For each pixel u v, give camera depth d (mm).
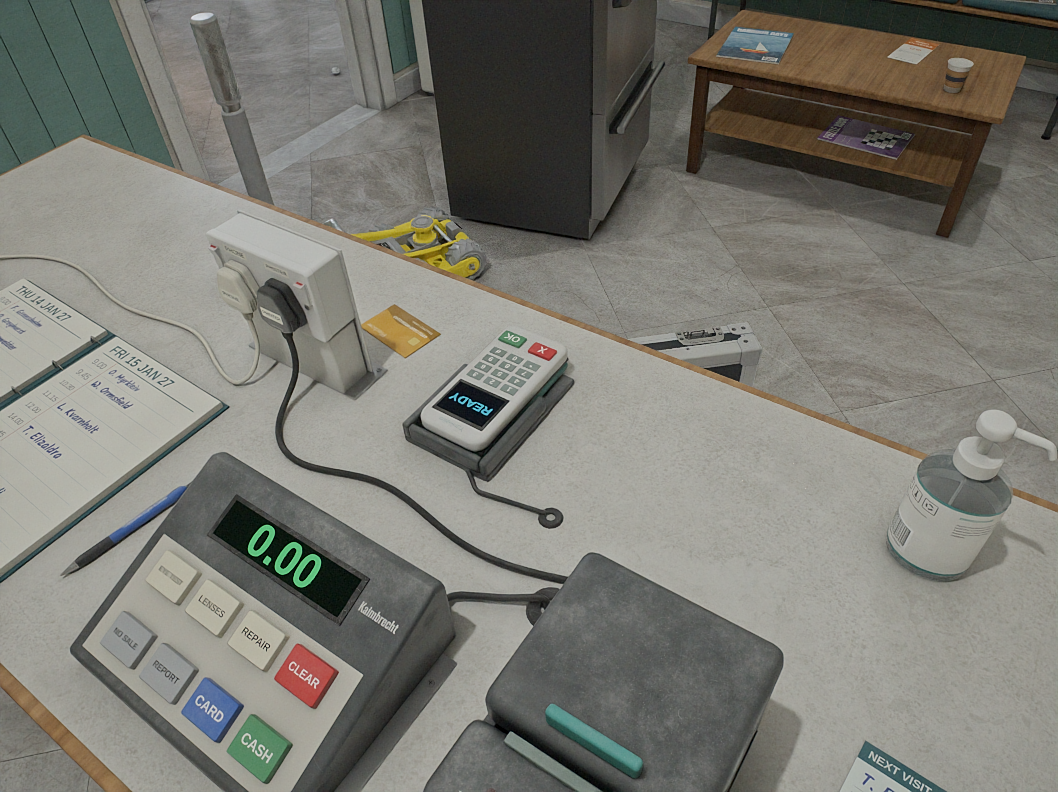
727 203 2758
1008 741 545
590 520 700
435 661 604
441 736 568
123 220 1110
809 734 556
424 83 3473
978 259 2460
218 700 549
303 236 754
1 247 1076
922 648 598
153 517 725
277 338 837
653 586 498
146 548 631
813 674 588
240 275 760
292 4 4531
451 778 427
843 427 766
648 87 2510
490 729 446
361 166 3078
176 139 2633
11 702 1556
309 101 3544
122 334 923
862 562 655
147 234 1079
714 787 410
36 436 792
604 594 495
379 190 2937
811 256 2510
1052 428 1944
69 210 1139
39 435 793
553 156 2427
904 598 629
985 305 2297
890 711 565
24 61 2154
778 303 2348
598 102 2249
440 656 610
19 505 728
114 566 687
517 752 434
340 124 3355
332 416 808
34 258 1051
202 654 575
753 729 438
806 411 783
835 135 2721
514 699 449
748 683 449
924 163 2569
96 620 611
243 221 782
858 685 580
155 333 921
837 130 2747
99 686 607
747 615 626
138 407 816
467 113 2432
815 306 2330
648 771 417
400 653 546
